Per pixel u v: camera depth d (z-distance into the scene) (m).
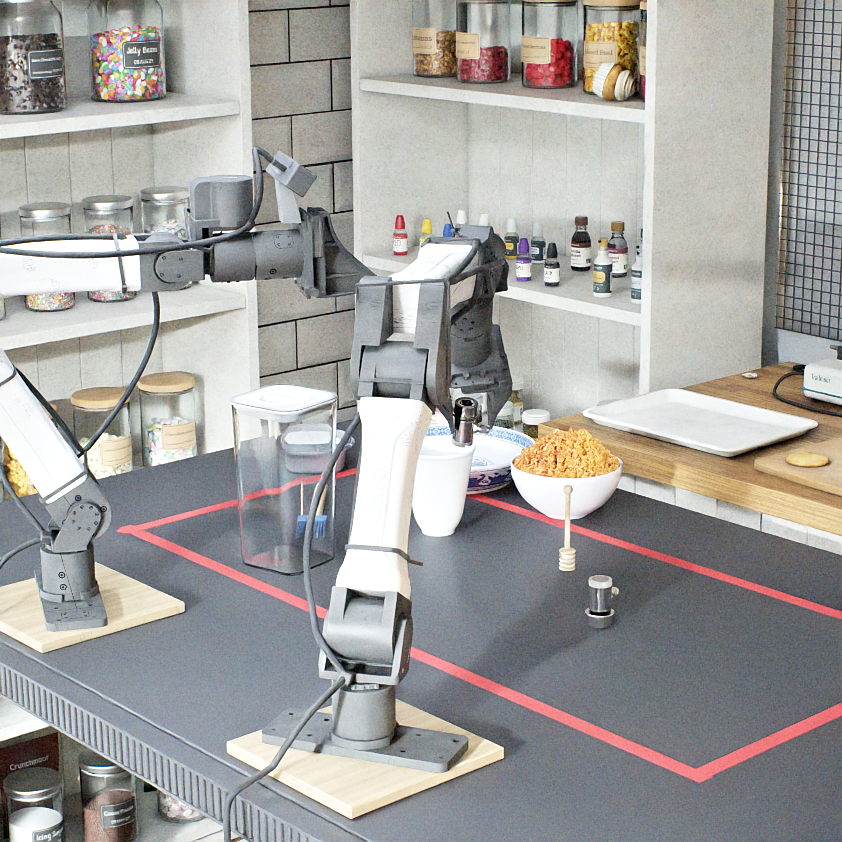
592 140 3.671
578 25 3.645
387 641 1.920
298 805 1.878
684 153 3.232
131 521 2.695
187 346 3.622
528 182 3.822
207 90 3.428
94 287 2.255
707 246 3.315
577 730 2.026
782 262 3.510
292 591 2.427
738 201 3.344
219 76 3.394
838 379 3.092
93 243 2.255
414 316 2.029
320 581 2.461
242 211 2.274
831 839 1.792
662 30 3.142
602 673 2.170
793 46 3.405
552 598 2.396
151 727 2.050
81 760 3.517
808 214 3.446
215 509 2.742
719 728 2.027
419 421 1.979
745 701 2.093
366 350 1.999
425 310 1.987
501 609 2.362
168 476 2.896
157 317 2.391
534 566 2.507
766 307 3.545
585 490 2.632
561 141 3.733
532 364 3.906
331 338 3.966
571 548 2.493
